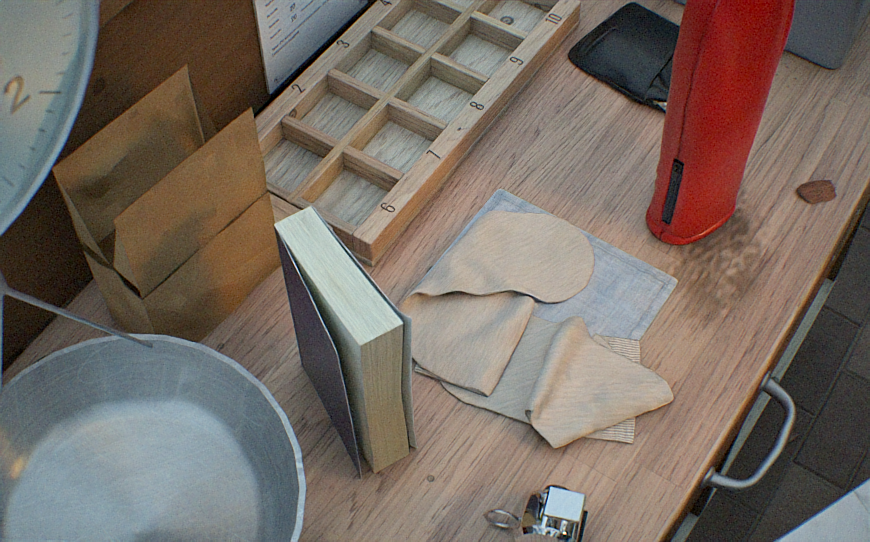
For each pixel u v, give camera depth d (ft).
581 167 3.330
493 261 3.101
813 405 6.185
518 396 2.901
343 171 3.309
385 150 3.350
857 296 6.584
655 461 2.802
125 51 2.808
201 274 2.872
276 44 3.361
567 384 2.879
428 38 3.610
